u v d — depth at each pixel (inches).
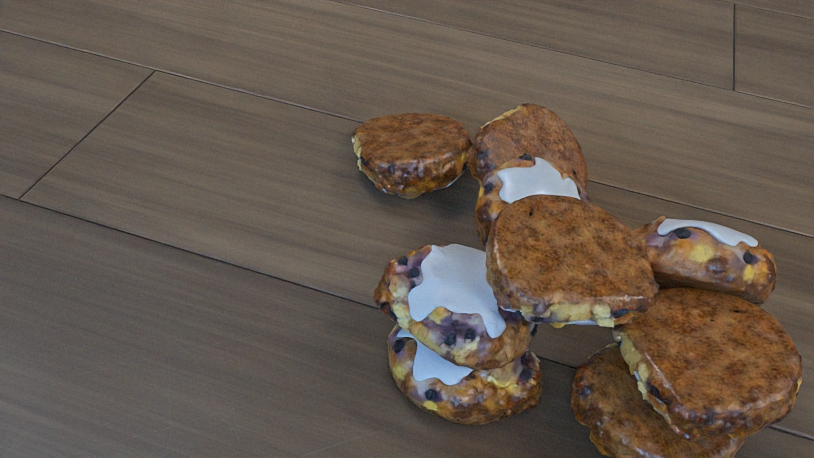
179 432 16.83
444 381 16.96
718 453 15.96
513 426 17.48
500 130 22.00
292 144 24.40
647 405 16.40
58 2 29.84
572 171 22.35
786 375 15.36
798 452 17.48
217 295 19.70
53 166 22.94
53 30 28.36
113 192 22.24
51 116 24.65
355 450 16.79
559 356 19.00
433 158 21.75
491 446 17.08
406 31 29.98
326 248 21.17
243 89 26.42
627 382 16.67
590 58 29.48
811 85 29.06
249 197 22.47
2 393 17.24
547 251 16.12
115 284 19.75
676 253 16.53
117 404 17.23
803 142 26.32
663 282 17.54
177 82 26.46
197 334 18.77
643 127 26.34
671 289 17.00
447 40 29.69
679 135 26.14
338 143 24.59
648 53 29.98
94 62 27.03
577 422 17.67
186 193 22.41
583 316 15.48
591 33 30.83
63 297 19.33
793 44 31.27
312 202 22.49
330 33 29.49
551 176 20.30
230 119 25.13
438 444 17.03
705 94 28.11
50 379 17.58
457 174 22.24
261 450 16.64
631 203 23.40
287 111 25.66
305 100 26.19
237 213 21.94
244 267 20.51
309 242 21.29
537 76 28.25
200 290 19.79
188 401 17.40
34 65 26.66
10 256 20.20
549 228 16.54
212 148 23.99
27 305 19.07
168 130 24.50
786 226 23.11
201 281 20.01
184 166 23.28
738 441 16.20
